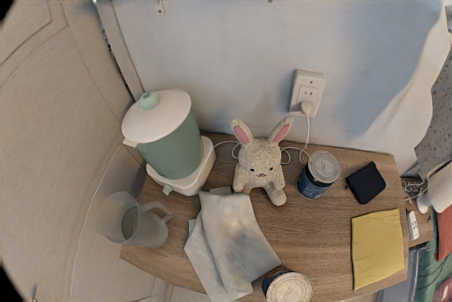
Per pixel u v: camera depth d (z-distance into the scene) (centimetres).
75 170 30.3
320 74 33.8
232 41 32.7
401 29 17.6
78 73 27.0
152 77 43.9
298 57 32.7
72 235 26.0
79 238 28.3
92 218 35.1
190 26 30.6
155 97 29.3
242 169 38.4
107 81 38.3
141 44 34.8
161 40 33.9
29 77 12.4
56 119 23.1
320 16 23.8
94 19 24.9
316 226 37.8
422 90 25.4
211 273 31.9
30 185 15.1
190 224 39.9
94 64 31.5
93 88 33.6
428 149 22.1
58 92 22.2
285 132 30.4
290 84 39.0
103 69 35.4
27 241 9.6
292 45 30.8
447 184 27.4
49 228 18.3
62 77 22.3
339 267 29.8
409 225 42.1
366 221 35.4
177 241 37.2
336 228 36.5
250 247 35.3
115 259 41.6
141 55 37.7
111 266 38.4
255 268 31.6
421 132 35.8
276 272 27.7
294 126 50.3
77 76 27.0
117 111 45.3
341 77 33.5
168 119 29.1
